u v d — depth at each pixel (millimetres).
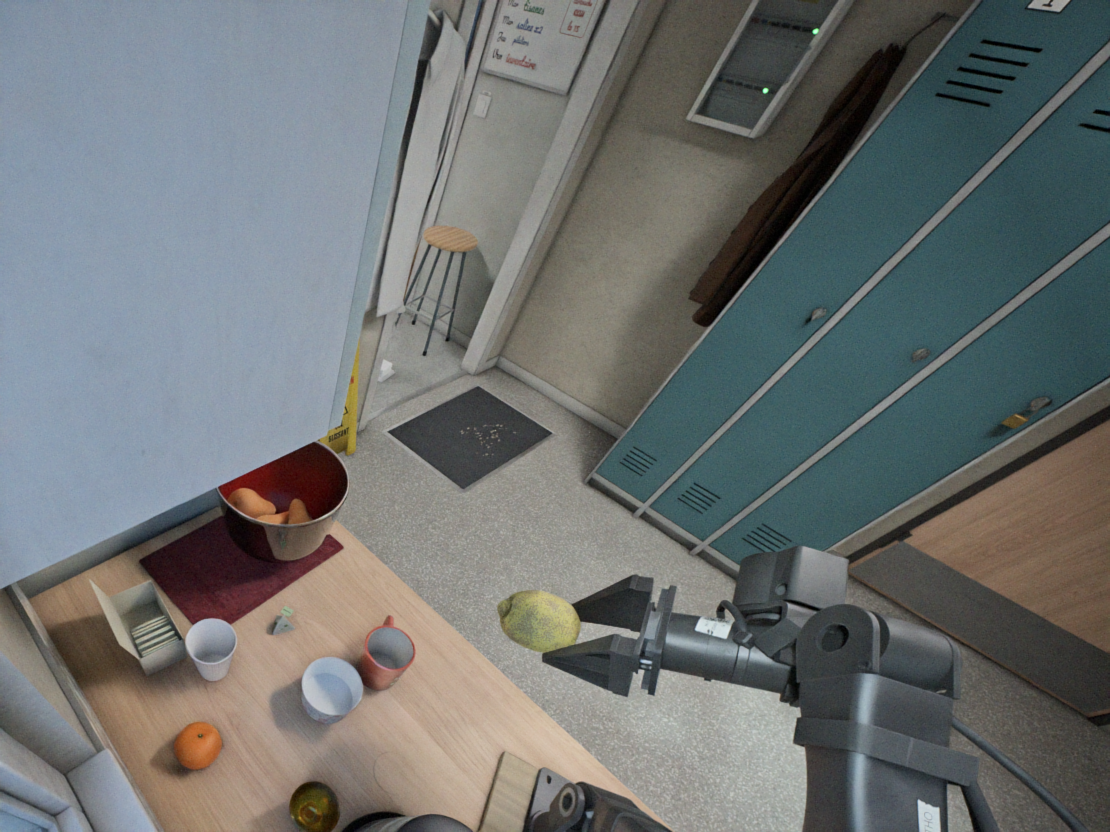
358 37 222
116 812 467
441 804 721
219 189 230
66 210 198
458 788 736
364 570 965
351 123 248
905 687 334
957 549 1999
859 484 1752
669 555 2299
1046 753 1845
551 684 1858
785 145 1847
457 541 2249
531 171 2516
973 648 2101
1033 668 1993
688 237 2176
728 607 470
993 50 1203
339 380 392
